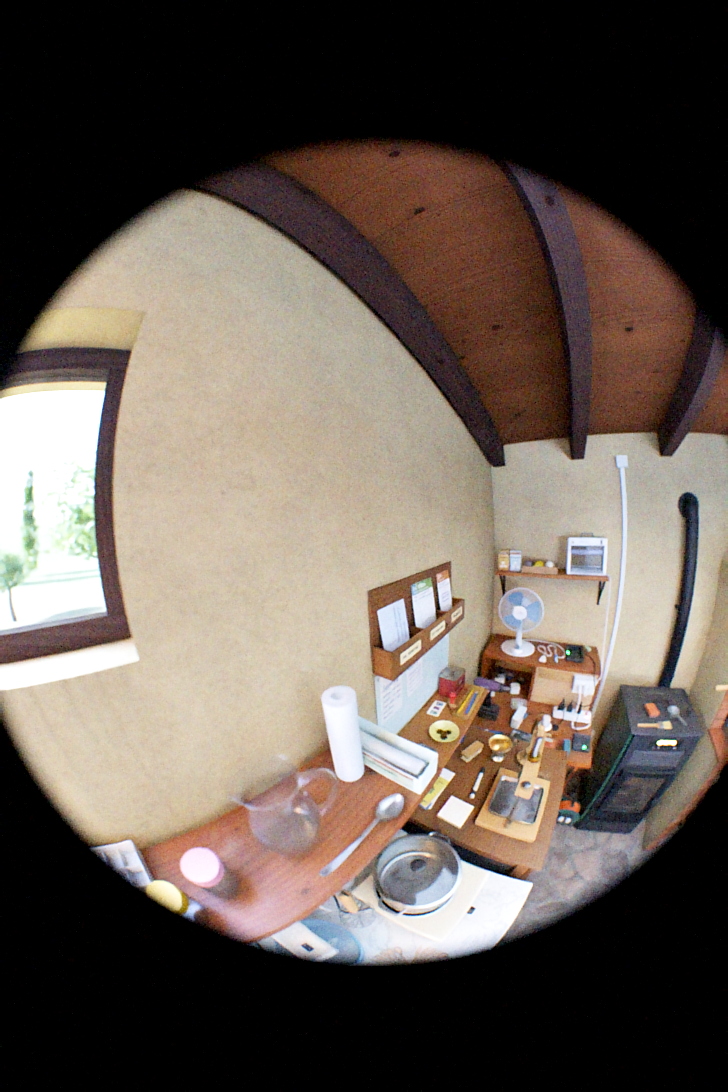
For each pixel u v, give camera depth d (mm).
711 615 665
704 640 686
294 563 437
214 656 321
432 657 876
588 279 335
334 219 304
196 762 270
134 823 152
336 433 503
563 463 1227
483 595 1397
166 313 211
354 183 218
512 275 432
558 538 1305
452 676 893
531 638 1454
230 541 345
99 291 111
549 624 1374
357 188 234
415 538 760
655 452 853
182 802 231
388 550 654
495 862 398
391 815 297
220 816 260
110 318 158
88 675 176
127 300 155
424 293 569
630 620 1035
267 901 126
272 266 322
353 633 558
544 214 169
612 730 891
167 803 211
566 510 1255
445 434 944
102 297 121
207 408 298
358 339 539
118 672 210
